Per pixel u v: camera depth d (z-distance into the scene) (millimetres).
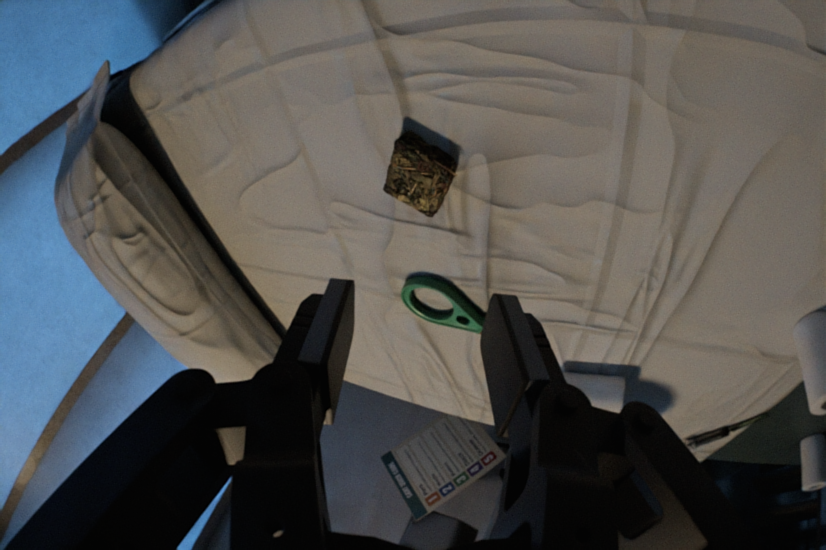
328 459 1310
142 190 334
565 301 277
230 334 491
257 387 59
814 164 99
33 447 511
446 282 325
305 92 228
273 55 210
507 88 174
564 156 189
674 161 155
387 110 217
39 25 377
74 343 661
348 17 172
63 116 535
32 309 543
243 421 58
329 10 171
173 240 386
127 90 295
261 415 54
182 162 360
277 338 598
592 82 149
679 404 307
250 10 184
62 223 387
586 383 316
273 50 207
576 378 326
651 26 112
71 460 619
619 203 193
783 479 957
